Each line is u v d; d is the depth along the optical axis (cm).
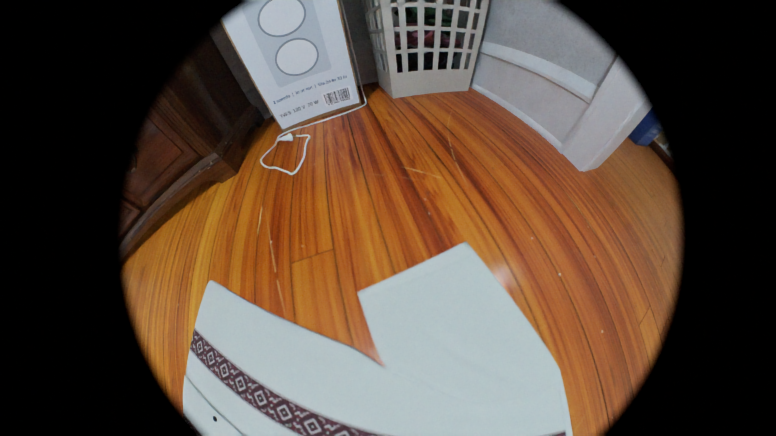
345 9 32.3
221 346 17.6
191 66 16.0
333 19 23.1
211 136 29.0
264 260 24.9
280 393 15.1
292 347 18.3
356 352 18.1
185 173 28.9
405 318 19.6
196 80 19.4
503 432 11.7
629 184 28.5
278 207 30.1
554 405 12.0
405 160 33.1
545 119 34.1
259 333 19.0
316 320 20.3
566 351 15.4
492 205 26.8
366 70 57.4
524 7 17.8
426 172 31.1
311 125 45.6
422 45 34.7
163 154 20.7
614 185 28.3
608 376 11.7
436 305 20.0
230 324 19.5
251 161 40.7
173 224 33.8
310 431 12.9
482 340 17.6
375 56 48.6
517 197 27.3
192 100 20.1
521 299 19.7
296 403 14.7
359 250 24.7
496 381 15.1
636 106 11.2
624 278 17.9
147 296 21.4
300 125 47.0
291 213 29.0
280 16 17.4
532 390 13.7
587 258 20.9
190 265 25.5
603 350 13.9
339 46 30.2
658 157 40.6
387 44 32.7
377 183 30.6
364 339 19.1
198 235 29.4
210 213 32.5
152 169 20.5
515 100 40.3
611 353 13.2
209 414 11.2
